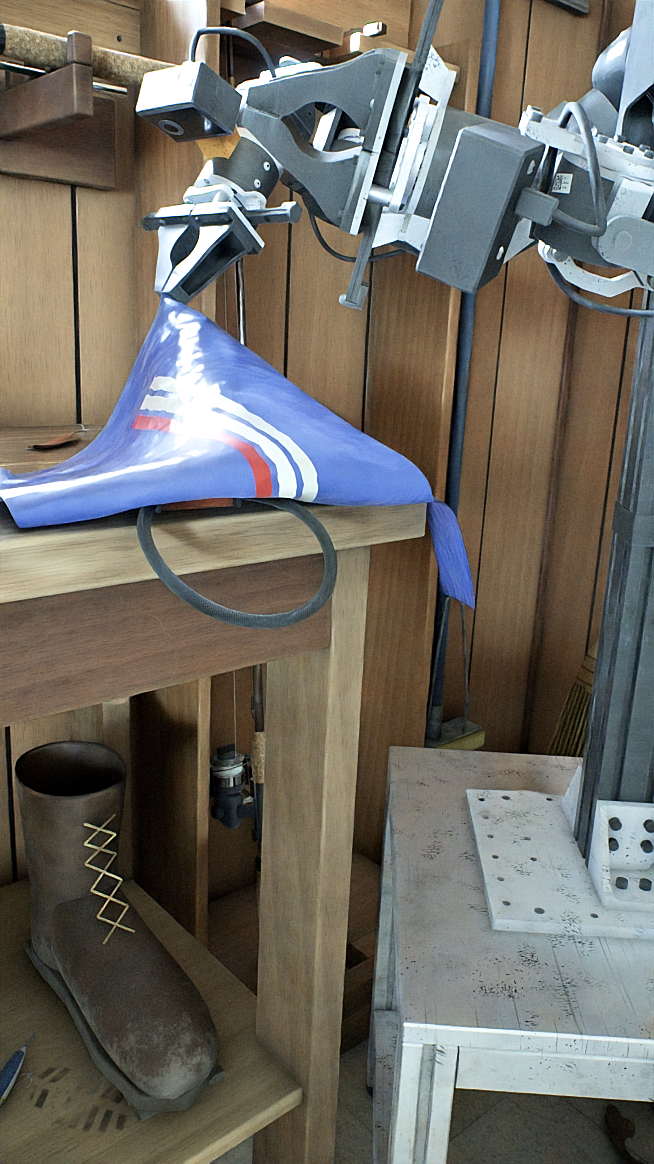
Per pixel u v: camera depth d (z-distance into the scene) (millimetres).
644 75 672
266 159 733
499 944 724
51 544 515
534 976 690
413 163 475
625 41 772
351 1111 1134
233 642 660
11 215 964
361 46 1040
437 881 804
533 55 1424
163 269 724
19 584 508
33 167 944
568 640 1747
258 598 666
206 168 729
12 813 1125
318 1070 839
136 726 1218
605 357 1606
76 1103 815
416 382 1275
